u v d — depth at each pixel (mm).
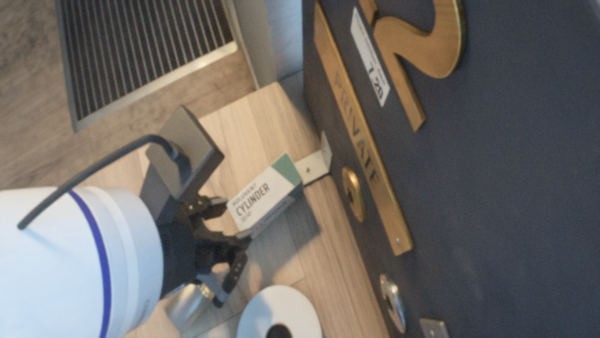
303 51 426
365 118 273
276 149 519
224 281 337
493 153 132
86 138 1217
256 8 502
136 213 254
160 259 261
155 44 1283
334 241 491
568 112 92
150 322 471
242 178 511
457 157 159
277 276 482
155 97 1245
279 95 537
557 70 91
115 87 1250
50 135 1222
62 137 1220
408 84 180
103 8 1322
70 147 1211
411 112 184
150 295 254
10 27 1325
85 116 1229
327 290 478
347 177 373
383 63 208
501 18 106
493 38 113
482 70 124
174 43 1282
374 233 362
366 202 354
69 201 213
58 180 1187
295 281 481
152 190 263
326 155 478
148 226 258
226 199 442
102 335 215
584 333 108
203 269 330
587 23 77
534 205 117
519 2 97
